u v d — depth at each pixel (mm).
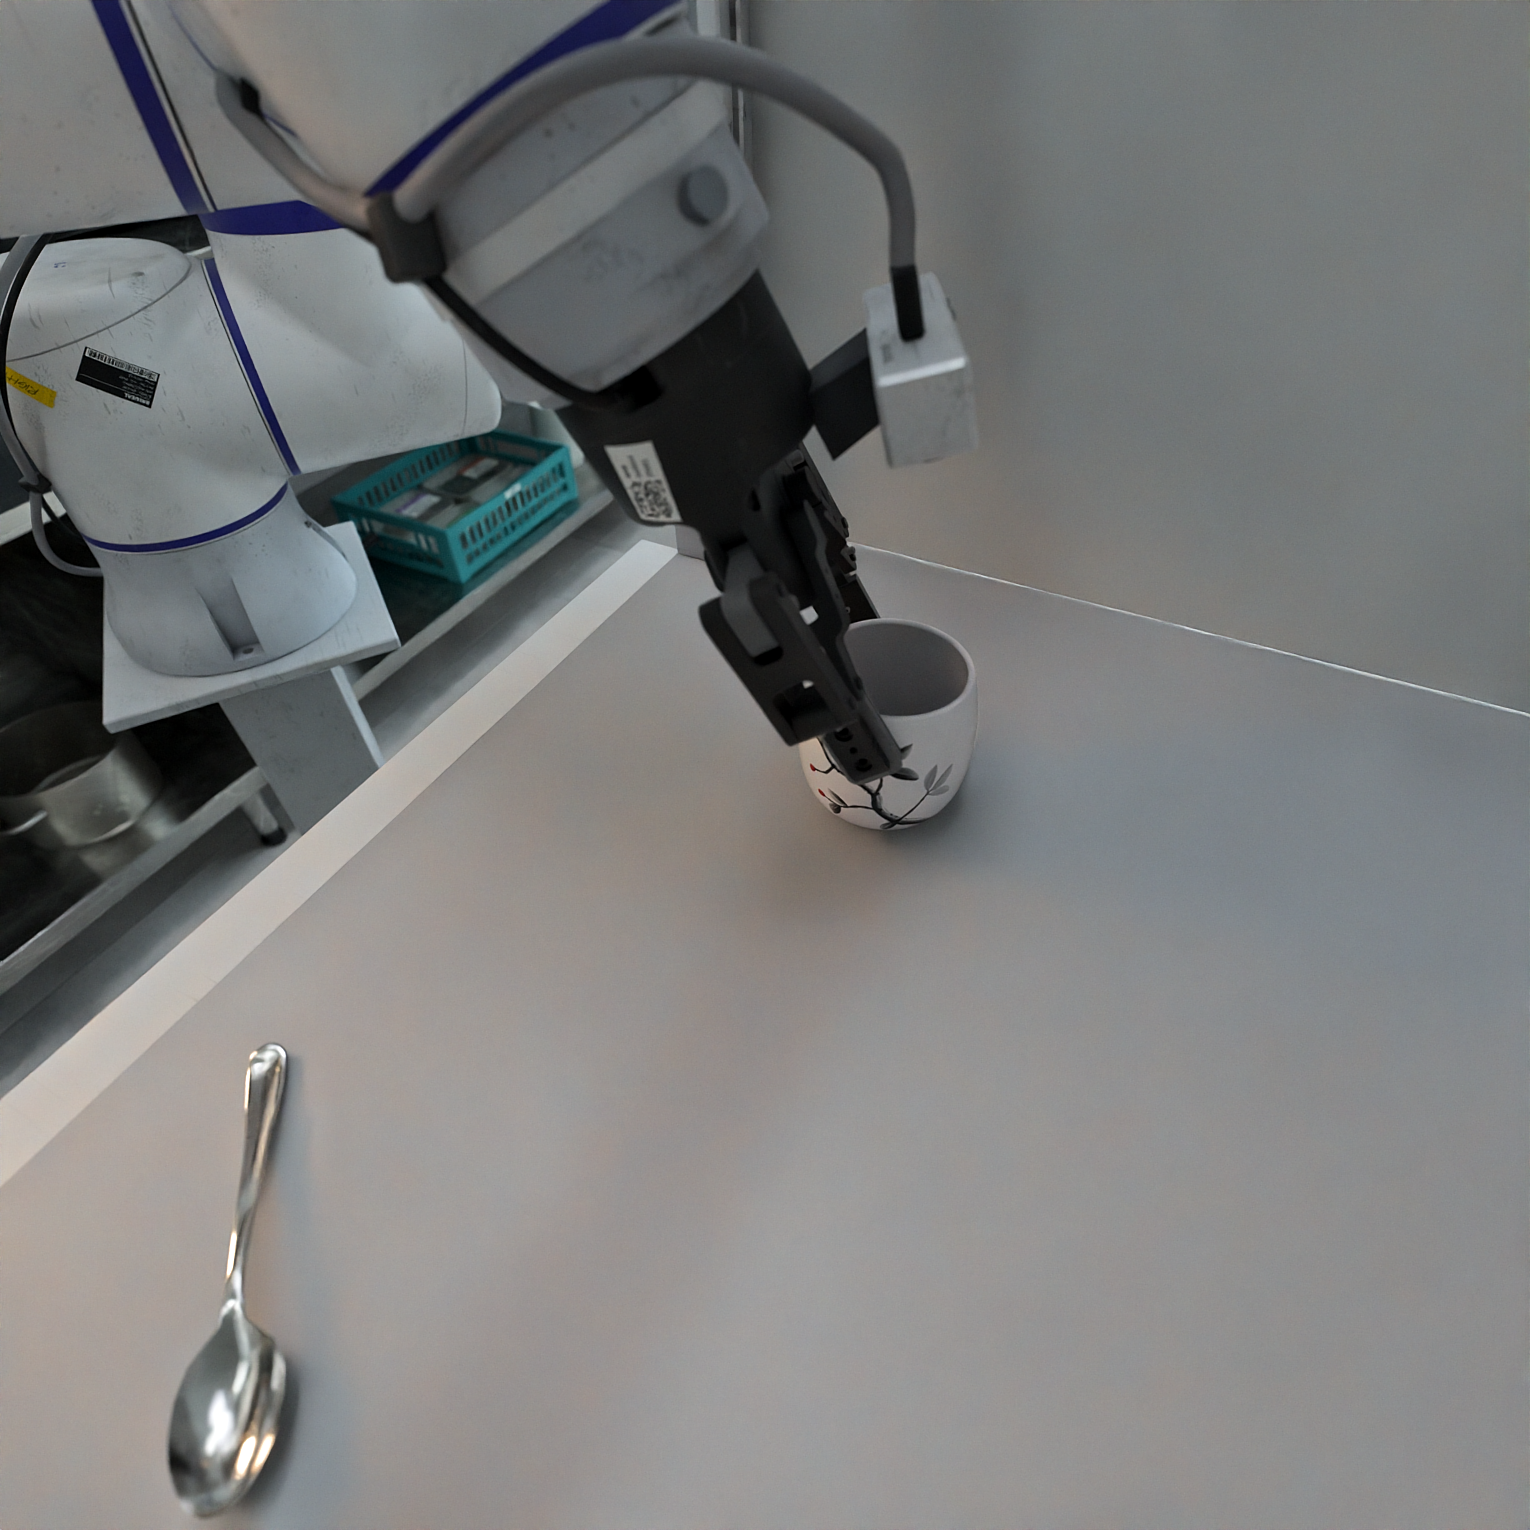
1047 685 445
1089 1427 231
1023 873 360
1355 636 439
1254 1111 290
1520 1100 291
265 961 335
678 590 508
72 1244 265
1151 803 387
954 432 233
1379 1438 229
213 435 631
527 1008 319
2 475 947
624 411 242
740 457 251
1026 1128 287
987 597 500
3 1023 1279
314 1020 317
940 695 379
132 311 572
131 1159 283
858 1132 286
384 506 1837
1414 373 360
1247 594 450
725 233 220
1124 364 407
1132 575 472
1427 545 398
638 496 264
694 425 244
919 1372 240
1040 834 375
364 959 335
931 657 369
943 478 487
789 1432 231
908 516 512
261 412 635
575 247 206
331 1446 230
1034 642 470
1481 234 324
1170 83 336
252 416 635
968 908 348
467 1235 266
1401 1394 235
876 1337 246
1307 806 385
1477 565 394
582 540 2211
